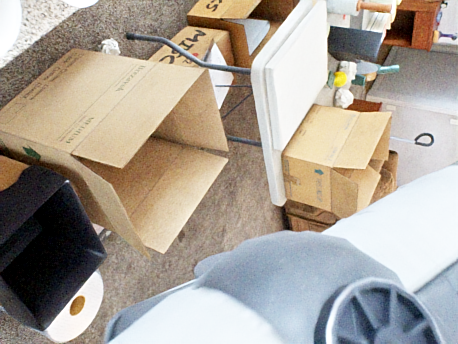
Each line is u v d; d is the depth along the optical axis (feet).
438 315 0.211
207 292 0.199
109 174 6.119
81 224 4.906
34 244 5.394
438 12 15.866
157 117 4.600
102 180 4.243
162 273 9.120
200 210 9.855
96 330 7.735
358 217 0.262
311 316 0.181
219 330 0.175
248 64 7.846
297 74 5.886
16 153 5.195
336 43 6.785
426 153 21.024
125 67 5.371
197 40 7.444
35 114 5.056
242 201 11.618
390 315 0.182
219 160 5.994
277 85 5.424
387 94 20.154
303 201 6.784
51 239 5.423
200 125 5.826
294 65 5.730
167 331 0.181
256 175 12.003
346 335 0.171
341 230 0.250
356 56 6.803
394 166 14.410
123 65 5.409
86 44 6.108
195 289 0.204
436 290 0.217
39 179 4.421
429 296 0.214
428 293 0.215
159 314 0.196
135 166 6.133
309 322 0.179
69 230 5.163
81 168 4.540
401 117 20.338
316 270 0.196
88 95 5.116
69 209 4.782
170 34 7.586
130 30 6.782
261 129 5.852
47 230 5.489
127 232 4.972
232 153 10.515
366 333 0.180
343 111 6.783
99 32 6.260
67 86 5.319
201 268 0.477
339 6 6.416
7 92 5.282
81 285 4.938
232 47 7.805
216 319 0.180
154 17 7.147
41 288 4.946
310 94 6.483
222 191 10.544
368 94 20.371
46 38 5.570
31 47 5.417
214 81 7.486
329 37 6.834
